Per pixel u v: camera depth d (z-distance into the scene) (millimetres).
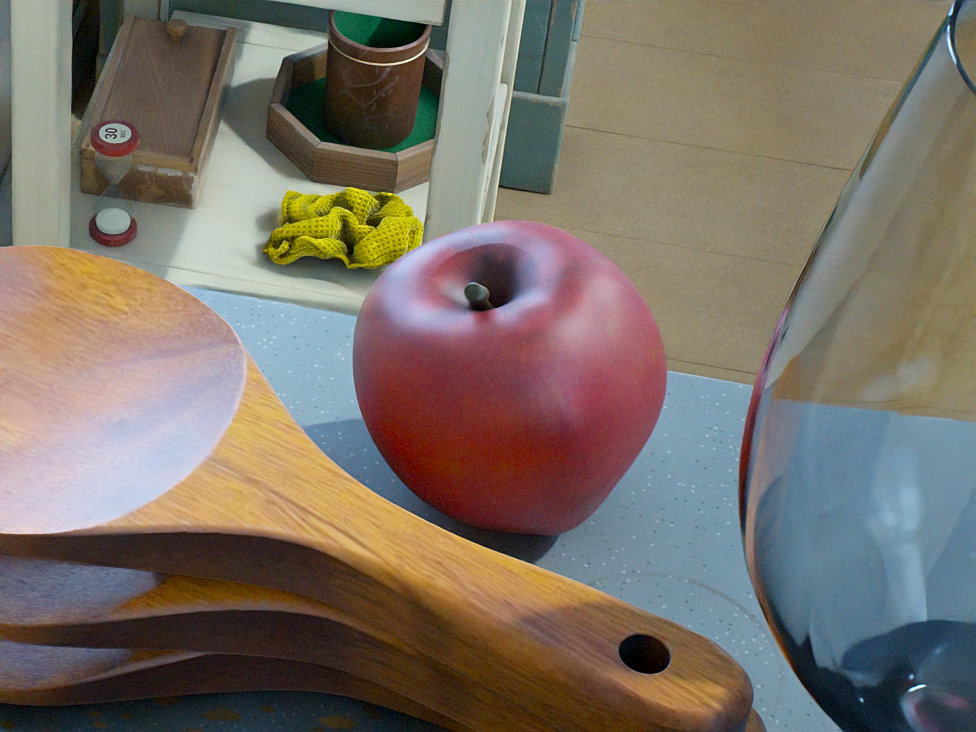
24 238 1684
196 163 1737
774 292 1999
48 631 489
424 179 1785
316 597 488
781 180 2111
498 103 1862
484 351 514
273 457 497
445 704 486
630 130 2164
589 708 455
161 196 1762
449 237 545
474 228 546
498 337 515
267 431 503
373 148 1808
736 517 559
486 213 1970
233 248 1731
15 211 1671
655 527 556
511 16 1850
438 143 1546
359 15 1809
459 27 1488
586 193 2097
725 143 2150
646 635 462
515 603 468
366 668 493
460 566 475
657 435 579
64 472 506
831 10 2307
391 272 543
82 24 2178
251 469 495
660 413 541
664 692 451
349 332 606
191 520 484
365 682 510
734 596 540
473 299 520
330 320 609
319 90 1864
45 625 488
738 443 577
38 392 527
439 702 487
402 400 521
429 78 1860
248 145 1822
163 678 506
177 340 532
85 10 2181
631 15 2300
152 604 491
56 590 502
